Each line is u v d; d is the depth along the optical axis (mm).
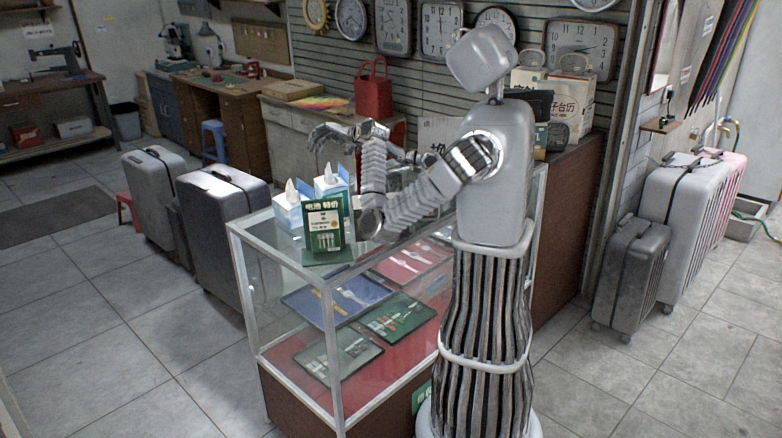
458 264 1500
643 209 2639
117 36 5380
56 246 3578
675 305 2846
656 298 2771
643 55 2299
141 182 3191
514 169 1290
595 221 2661
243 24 4534
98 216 3963
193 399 2328
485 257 1472
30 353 2618
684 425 2141
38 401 2334
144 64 5658
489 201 1347
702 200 2433
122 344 2665
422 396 2029
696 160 2636
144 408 2287
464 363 1598
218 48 5025
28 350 2638
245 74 4593
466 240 1439
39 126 5133
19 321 2850
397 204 1332
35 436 2163
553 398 2287
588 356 2513
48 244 3605
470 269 1490
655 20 2215
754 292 2932
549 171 2198
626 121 2388
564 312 2816
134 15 5432
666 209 2558
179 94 4724
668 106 2607
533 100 2108
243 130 4105
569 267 2731
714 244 3201
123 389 2389
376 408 1818
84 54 5184
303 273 1483
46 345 2670
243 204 2520
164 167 3147
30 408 2298
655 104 2540
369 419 1808
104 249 3527
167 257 3416
